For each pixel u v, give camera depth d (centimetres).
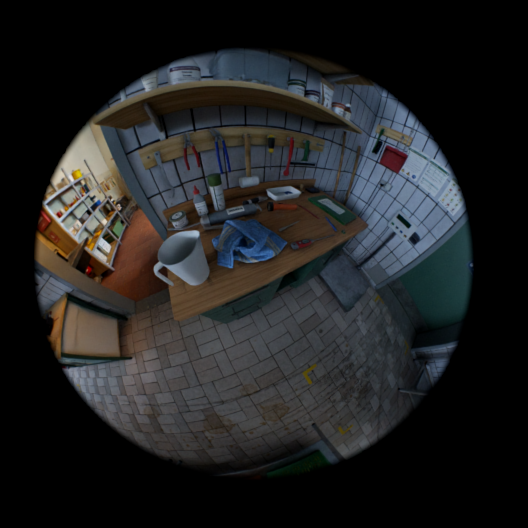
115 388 43.4
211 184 47.2
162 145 28.3
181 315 31.1
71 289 33.7
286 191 74.7
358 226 56.7
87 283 49.3
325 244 47.1
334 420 43.1
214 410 58.1
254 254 41.1
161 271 138.7
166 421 40.4
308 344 94.4
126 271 137.1
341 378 70.0
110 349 55.1
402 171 44.9
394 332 83.9
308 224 54.3
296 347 93.7
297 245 43.9
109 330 65.8
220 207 58.7
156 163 32.8
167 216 55.5
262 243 39.5
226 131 35.4
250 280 38.0
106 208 156.2
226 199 66.5
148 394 54.5
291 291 125.9
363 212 108.2
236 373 81.2
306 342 95.7
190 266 27.8
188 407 56.2
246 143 41.2
